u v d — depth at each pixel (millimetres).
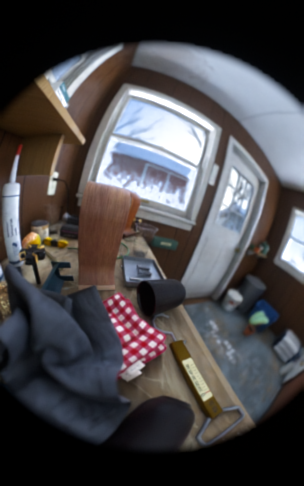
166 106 542
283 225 1302
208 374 122
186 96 458
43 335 56
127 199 218
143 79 308
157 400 58
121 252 471
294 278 1012
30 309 56
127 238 640
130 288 300
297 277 957
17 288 55
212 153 755
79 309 140
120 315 183
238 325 1265
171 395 86
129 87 340
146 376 114
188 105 514
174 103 488
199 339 199
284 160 677
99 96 301
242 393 330
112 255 263
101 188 196
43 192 351
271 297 1347
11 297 59
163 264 1105
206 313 1434
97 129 486
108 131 562
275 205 1332
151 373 120
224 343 976
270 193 1177
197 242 1112
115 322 163
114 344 118
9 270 54
